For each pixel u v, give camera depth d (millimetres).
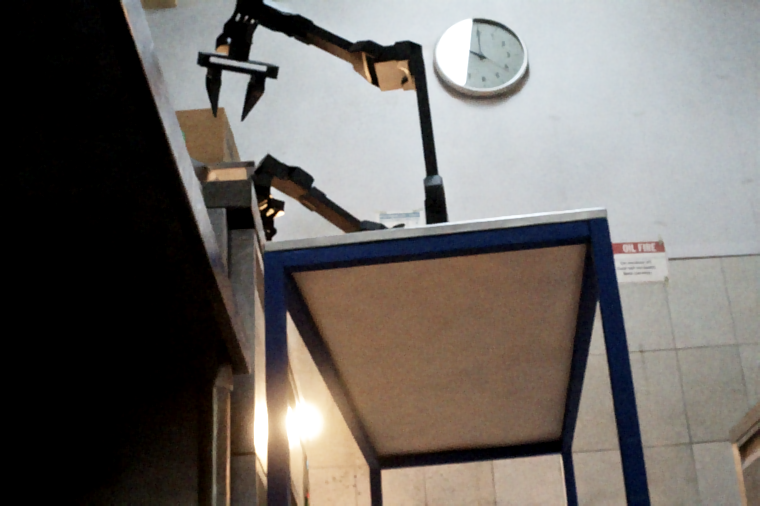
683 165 3557
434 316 1717
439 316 1719
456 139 3610
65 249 1065
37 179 938
